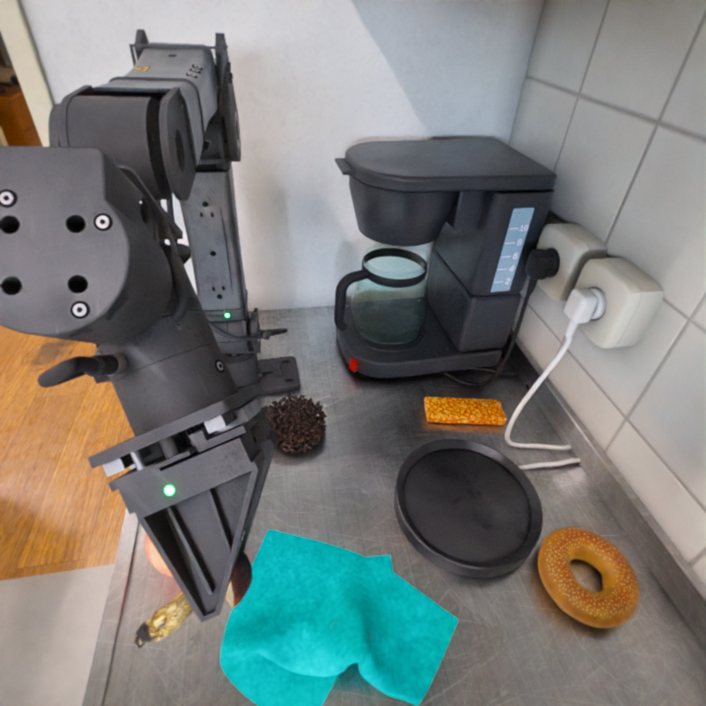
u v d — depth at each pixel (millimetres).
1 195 164
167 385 235
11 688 1123
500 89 709
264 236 792
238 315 595
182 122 280
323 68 648
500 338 739
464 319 707
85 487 1566
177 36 595
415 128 723
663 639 462
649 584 505
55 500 1523
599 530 553
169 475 226
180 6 576
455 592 488
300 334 832
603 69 544
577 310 517
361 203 603
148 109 247
